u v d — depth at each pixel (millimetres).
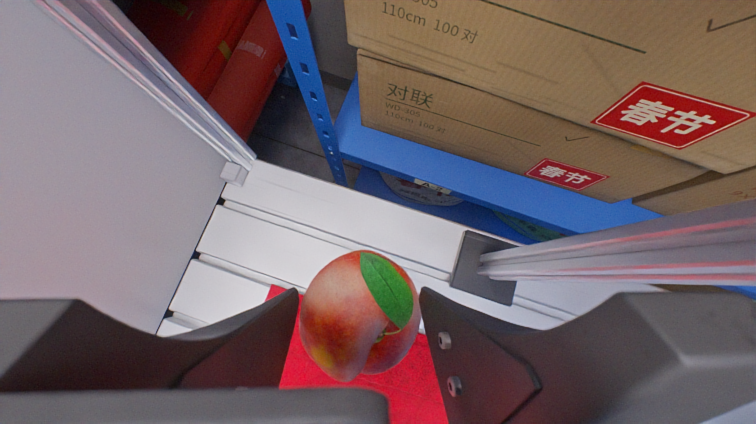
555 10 238
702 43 219
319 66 1126
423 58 339
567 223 500
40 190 149
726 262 81
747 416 257
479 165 523
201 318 275
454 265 282
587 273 138
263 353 99
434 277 284
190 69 583
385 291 127
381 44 344
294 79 759
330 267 141
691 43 222
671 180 394
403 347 153
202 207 280
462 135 457
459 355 96
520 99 340
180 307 277
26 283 157
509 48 285
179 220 255
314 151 1153
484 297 268
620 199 482
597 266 127
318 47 1026
